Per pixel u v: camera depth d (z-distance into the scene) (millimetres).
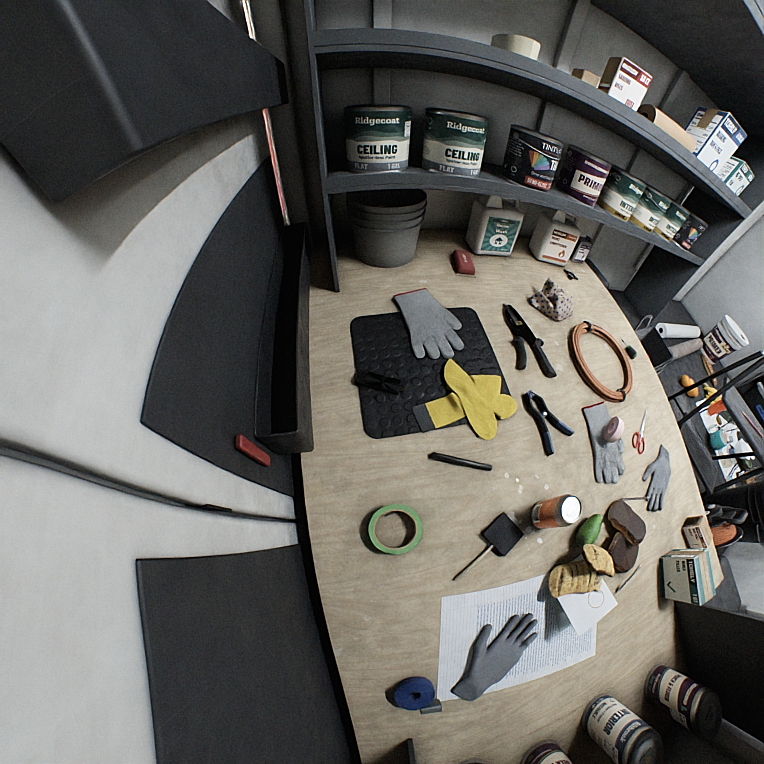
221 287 321
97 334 108
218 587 180
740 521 319
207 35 64
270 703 138
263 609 244
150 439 163
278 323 621
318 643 365
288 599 333
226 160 282
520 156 497
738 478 392
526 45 214
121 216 112
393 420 594
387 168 533
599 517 425
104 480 124
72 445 80
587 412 602
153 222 156
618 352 696
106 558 79
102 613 58
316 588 502
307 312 628
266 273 547
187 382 230
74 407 85
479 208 747
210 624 138
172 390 201
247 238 417
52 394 69
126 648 59
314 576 520
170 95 60
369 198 782
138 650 65
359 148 484
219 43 78
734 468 677
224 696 97
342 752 193
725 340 919
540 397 602
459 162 513
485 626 362
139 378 158
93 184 76
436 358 664
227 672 118
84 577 59
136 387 153
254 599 235
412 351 679
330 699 272
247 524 310
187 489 201
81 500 76
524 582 412
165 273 192
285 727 131
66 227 67
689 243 635
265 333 513
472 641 351
